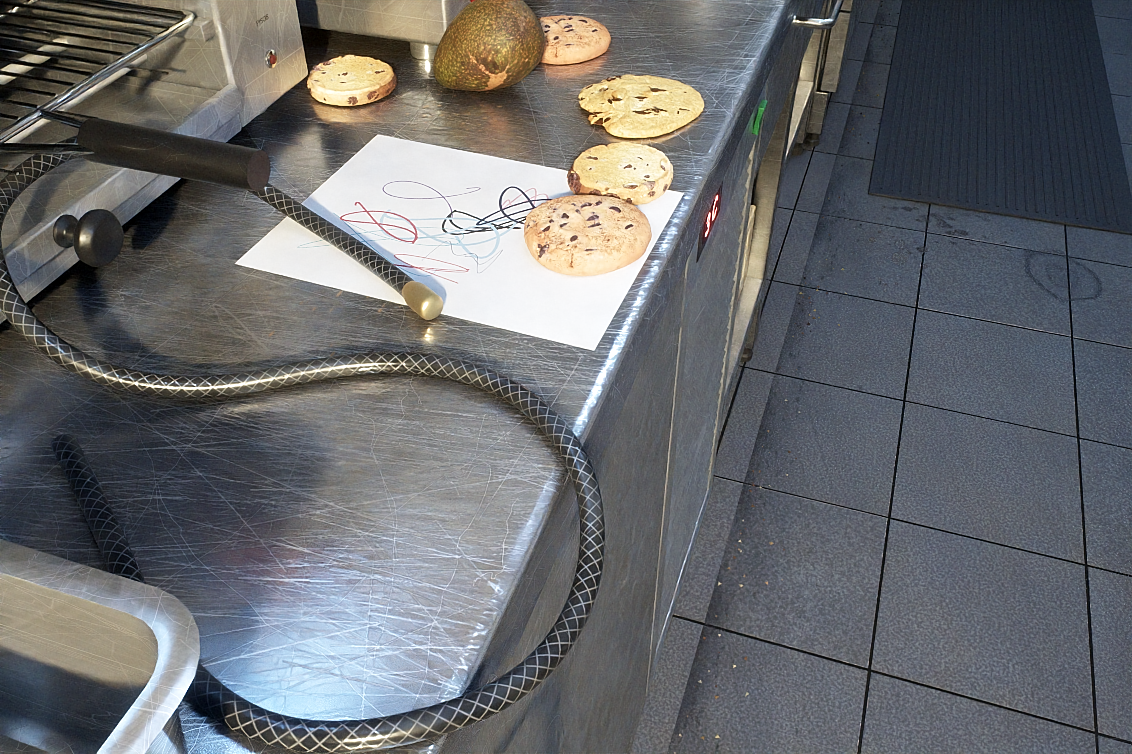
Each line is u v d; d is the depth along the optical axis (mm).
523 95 847
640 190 705
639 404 736
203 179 533
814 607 1515
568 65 892
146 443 533
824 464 1740
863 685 1415
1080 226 2308
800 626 1489
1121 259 2211
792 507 1666
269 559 475
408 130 800
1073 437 1790
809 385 1896
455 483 511
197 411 552
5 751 400
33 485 510
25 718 405
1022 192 2413
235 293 635
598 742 907
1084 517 1650
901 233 2291
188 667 316
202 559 475
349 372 567
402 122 810
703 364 1082
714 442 1374
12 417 548
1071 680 1421
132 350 592
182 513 496
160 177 680
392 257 663
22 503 501
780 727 1366
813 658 1448
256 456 526
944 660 1445
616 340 599
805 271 2175
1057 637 1475
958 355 1963
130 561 459
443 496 505
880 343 1991
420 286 610
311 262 659
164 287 639
